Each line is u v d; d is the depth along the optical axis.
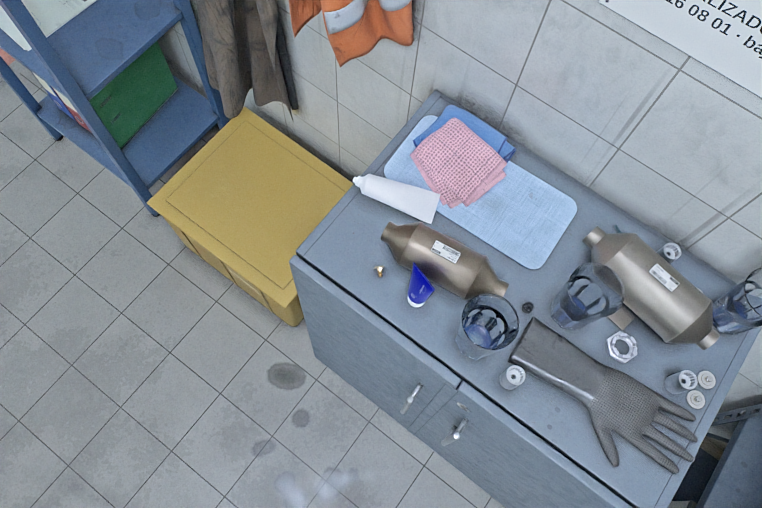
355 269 1.053
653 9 0.773
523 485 1.266
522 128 1.121
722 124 0.844
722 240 1.018
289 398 1.811
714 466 1.599
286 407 1.802
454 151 1.084
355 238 1.074
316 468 1.745
